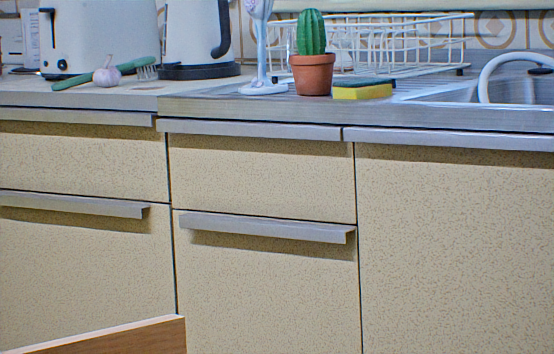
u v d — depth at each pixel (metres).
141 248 3.260
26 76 3.797
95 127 3.293
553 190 2.645
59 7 3.553
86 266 3.369
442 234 2.796
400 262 2.861
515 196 2.692
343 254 2.938
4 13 4.193
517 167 2.682
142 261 3.264
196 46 3.434
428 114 2.751
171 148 3.168
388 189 2.854
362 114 2.838
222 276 3.133
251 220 3.039
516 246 2.705
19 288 3.512
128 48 3.625
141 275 3.271
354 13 3.551
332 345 2.985
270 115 2.970
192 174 3.143
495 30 3.334
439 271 2.811
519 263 2.706
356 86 2.904
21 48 4.178
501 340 2.751
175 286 3.223
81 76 3.371
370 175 2.874
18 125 3.438
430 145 2.744
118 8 3.598
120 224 3.288
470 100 3.062
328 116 2.886
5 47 4.216
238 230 3.044
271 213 3.031
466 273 2.776
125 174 3.258
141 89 3.274
